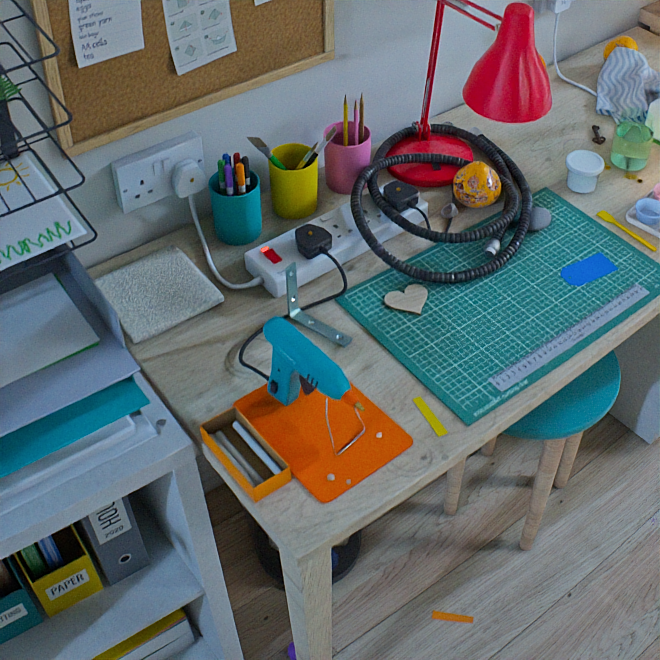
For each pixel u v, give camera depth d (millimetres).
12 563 1182
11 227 1038
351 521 973
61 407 925
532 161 1592
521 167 1576
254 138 1351
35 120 1176
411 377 1166
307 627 1121
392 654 1490
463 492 1809
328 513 982
